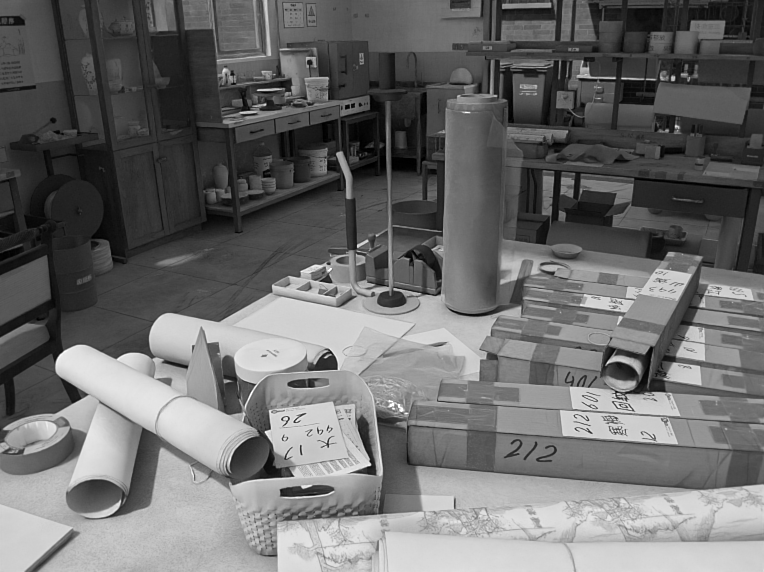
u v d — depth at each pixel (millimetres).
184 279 4001
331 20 6576
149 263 4289
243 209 4869
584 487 984
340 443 943
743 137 3094
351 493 822
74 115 4173
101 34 3885
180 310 3562
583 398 1076
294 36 6099
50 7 3948
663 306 1227
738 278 1759
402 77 6825
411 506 947
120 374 1041
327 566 747
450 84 6332
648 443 957
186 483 1013
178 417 898
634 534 789
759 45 2831
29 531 897
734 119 2955
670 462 960
